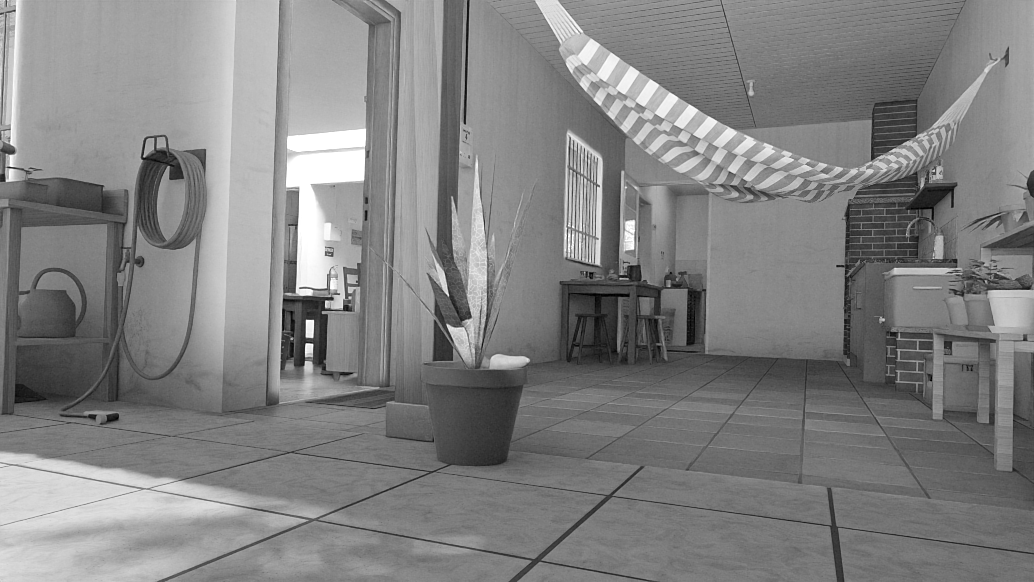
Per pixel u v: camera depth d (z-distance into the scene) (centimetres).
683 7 503.6
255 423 258.9
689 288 1059.4
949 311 301.8
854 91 676.8
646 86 261.2
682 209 1220.3
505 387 196.8
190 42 294.4
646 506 161.5
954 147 509.1
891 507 166.1
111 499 154.5
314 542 130.3
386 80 389.4
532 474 189.7
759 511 159.5
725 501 167.4
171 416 269.8
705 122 266.4
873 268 510.4
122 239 306.8
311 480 176.9
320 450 213.7
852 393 428.0
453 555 125.6
